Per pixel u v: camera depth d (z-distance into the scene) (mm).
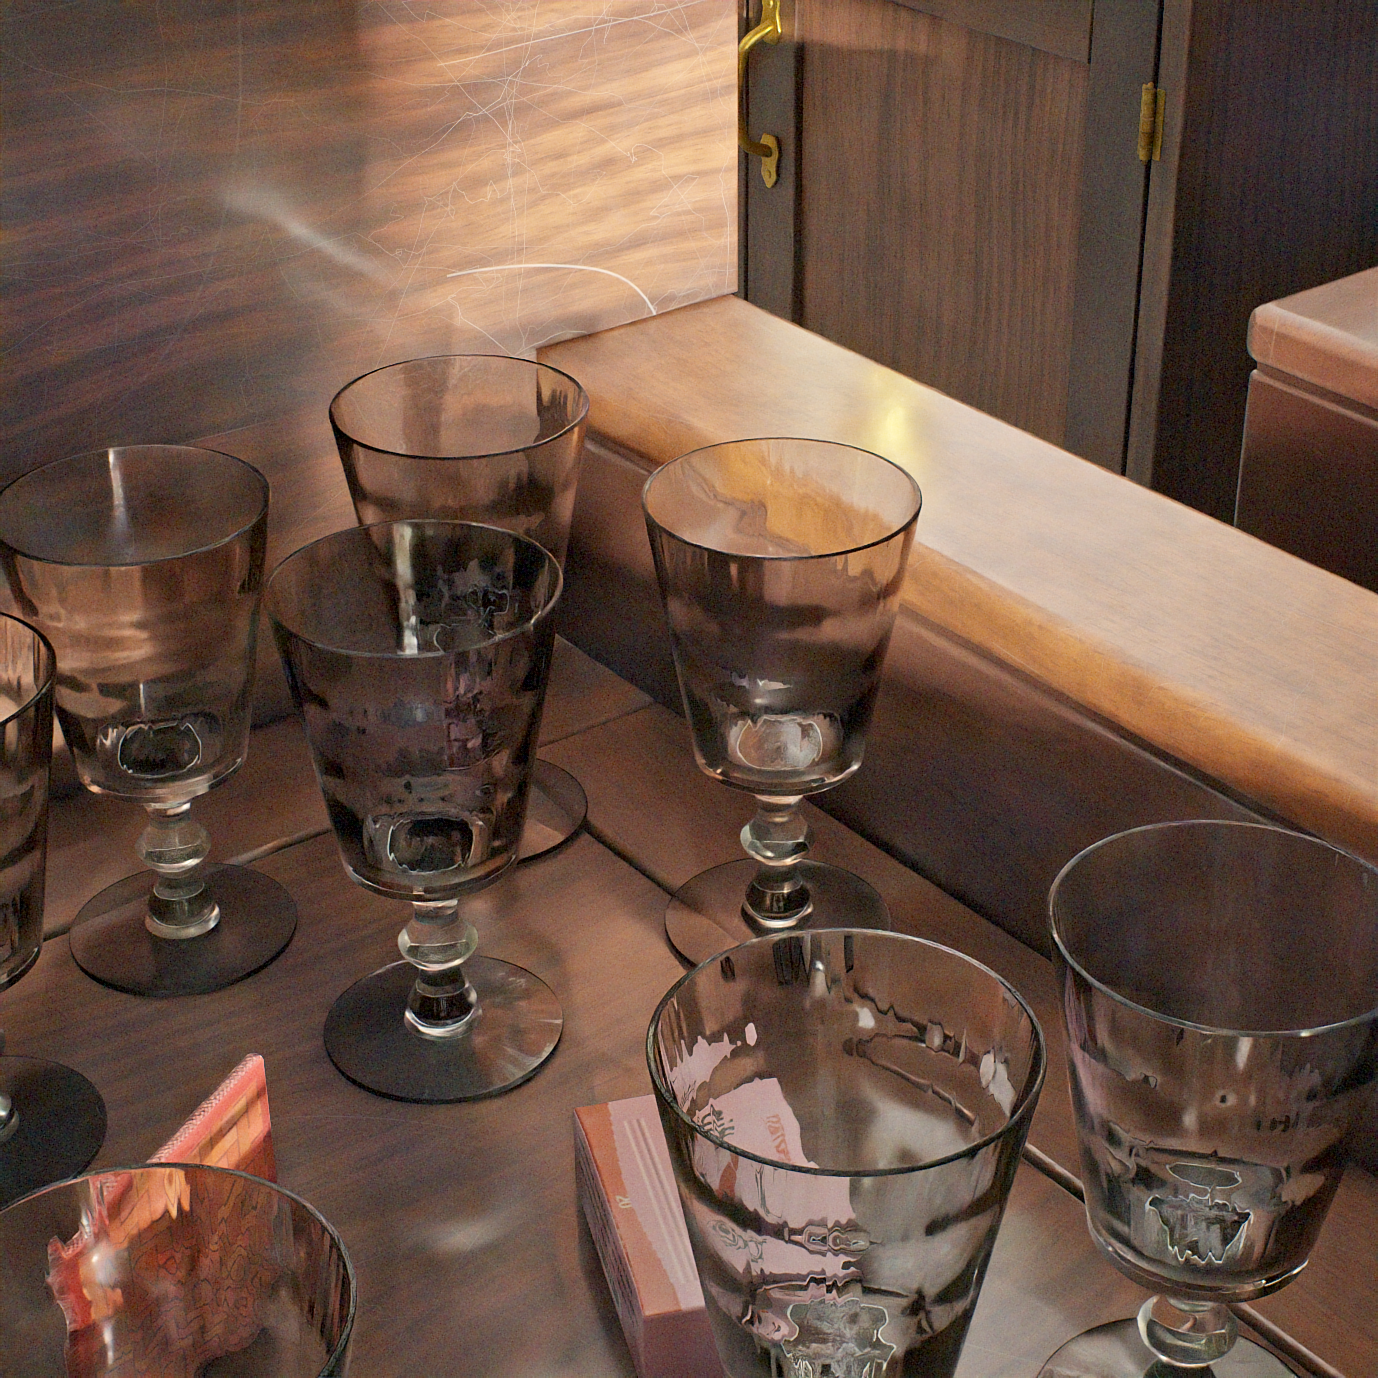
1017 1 1499
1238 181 1473
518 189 963
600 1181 715
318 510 965
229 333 911
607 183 987
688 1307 671
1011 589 824
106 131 852
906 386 966
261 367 925
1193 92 1420
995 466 904
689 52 986
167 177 873
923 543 853
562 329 1001
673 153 1000
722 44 994
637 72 975
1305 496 1044
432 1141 777
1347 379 1003
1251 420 1055
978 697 847
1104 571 833
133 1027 827
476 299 971
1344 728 746
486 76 934
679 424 941
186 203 881
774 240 1757
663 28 974
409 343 960
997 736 845
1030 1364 694
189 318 899
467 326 973
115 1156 772
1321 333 1011
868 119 1649
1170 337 1491
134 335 889
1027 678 828
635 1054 812
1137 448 1533
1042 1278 722
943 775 876
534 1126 782
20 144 836
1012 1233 739
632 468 976
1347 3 1469
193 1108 791
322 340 936
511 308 982
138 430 904
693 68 990
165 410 908
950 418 940
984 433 928
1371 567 1027
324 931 872
